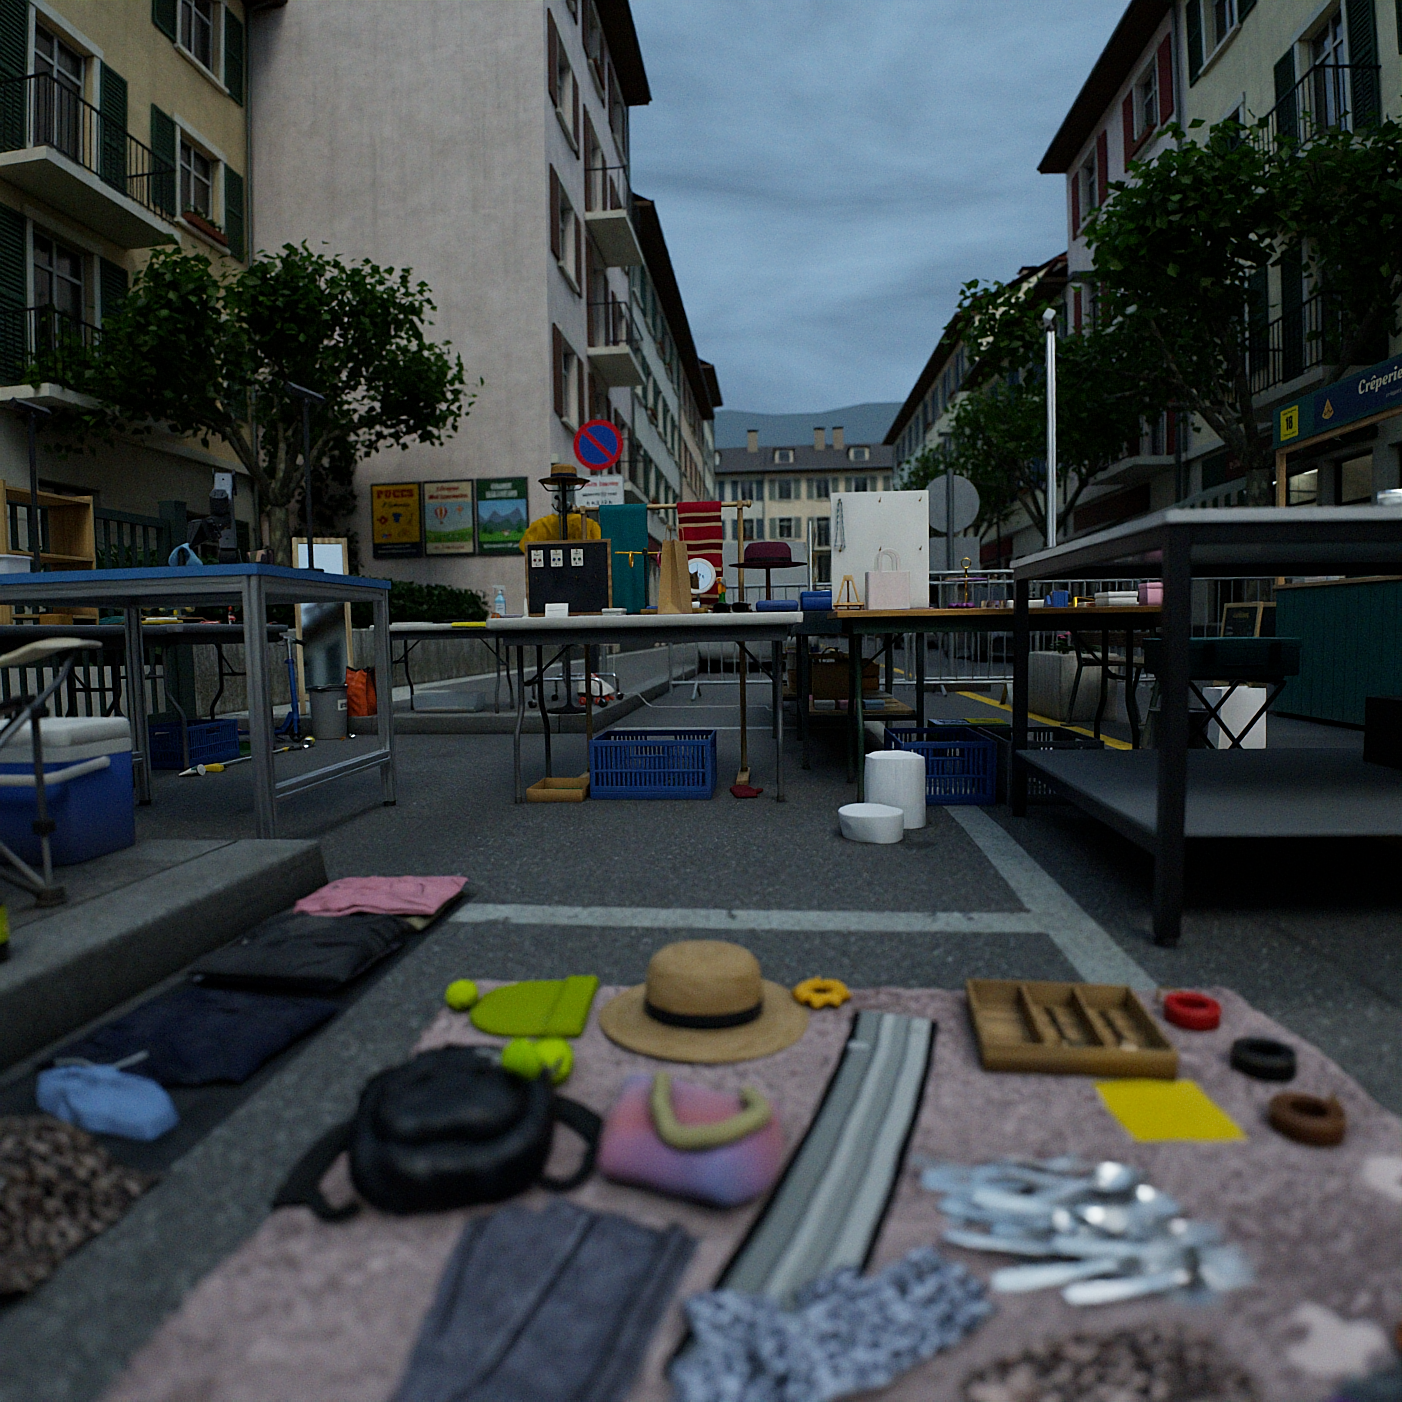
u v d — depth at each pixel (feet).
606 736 11.965
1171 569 5.312
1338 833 5.423
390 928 5.619
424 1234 2.935
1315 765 7.925
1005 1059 3.958
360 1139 3.049
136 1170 3.268
